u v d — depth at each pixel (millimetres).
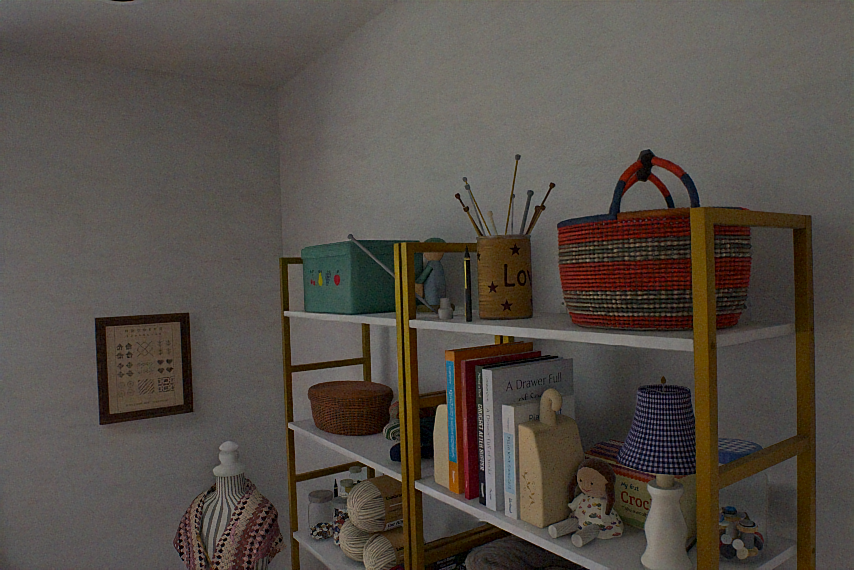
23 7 1834
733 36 1042
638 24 1199
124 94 2387
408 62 1875
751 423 1041
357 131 2154
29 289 2198
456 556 1437
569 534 992
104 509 2331
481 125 1603
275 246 2741
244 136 2664
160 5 1877
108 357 2333
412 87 1862
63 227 2263
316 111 2424
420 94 1828
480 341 1637
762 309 1020
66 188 2270
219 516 2139
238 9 1933
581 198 1336
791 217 868
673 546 843
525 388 1147
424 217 1833
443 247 1339
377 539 1556
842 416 922
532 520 1033
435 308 1528
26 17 1904
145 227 2430
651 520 862
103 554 2325
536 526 1030
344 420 1668
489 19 1562
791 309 981
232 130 2634
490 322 1137
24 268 2190
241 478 2186
